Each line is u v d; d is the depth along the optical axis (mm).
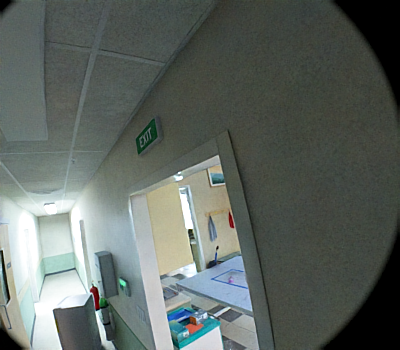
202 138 771
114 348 2706
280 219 521
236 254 5146
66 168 2263
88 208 3430
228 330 2737
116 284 2129
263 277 571
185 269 6195
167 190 1725
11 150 1480
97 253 2323
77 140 1577
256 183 580
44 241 8302
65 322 2455
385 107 309
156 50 830
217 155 703
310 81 430
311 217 451
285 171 503
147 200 1612
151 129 1072
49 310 4358
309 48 421
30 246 5241
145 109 1195
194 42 770
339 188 397
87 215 3607
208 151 738
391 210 310
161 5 625
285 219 509
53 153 1738
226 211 5691
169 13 662
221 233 5431
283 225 514
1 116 912
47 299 5139
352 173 374
